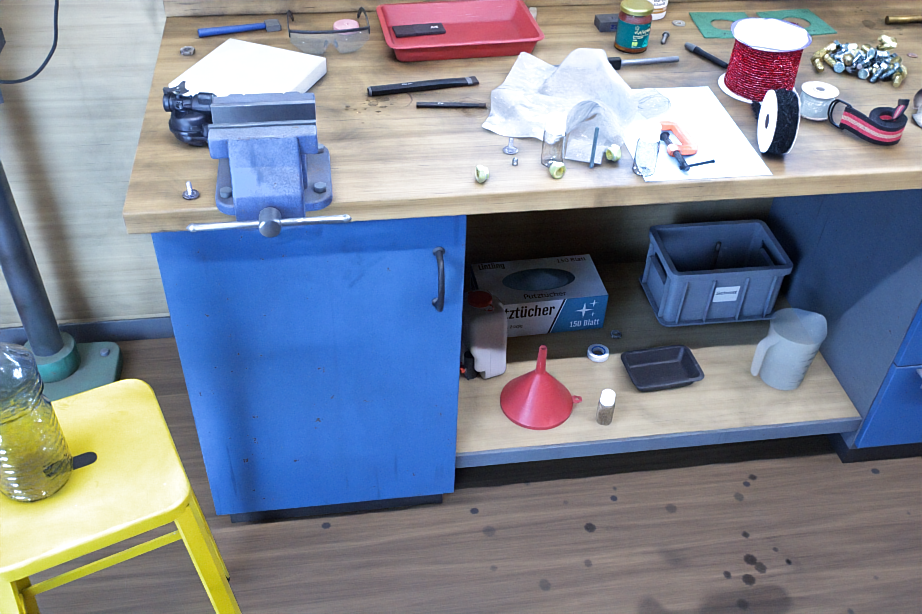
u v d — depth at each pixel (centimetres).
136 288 229.7
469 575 189.8
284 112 125.5
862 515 204.4
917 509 206.1
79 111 196.7
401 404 174.8
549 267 222.2
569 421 198.7
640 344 217.9
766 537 199.1
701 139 153.2
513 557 193.4
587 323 220.0
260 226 120.1
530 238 237.1
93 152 203.5
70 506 121.5
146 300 232.7
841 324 207.9
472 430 195.9
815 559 195.3
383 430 178.9
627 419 199.7
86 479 124.9
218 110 123.9
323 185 134.7
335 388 169.4
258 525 197.4
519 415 196.8
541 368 194.0
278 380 166.0
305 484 186.3
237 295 151.8
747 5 196.6
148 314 235.7
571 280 220.1
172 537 170.0
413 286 155.9
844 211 203.4
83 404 135.2
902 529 201.8
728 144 152.3
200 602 183.2
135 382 138.9
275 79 158.4
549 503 204.2
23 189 207.1
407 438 181.5
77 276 224.8
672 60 172.9
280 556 191.8
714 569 192.7
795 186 147.0
